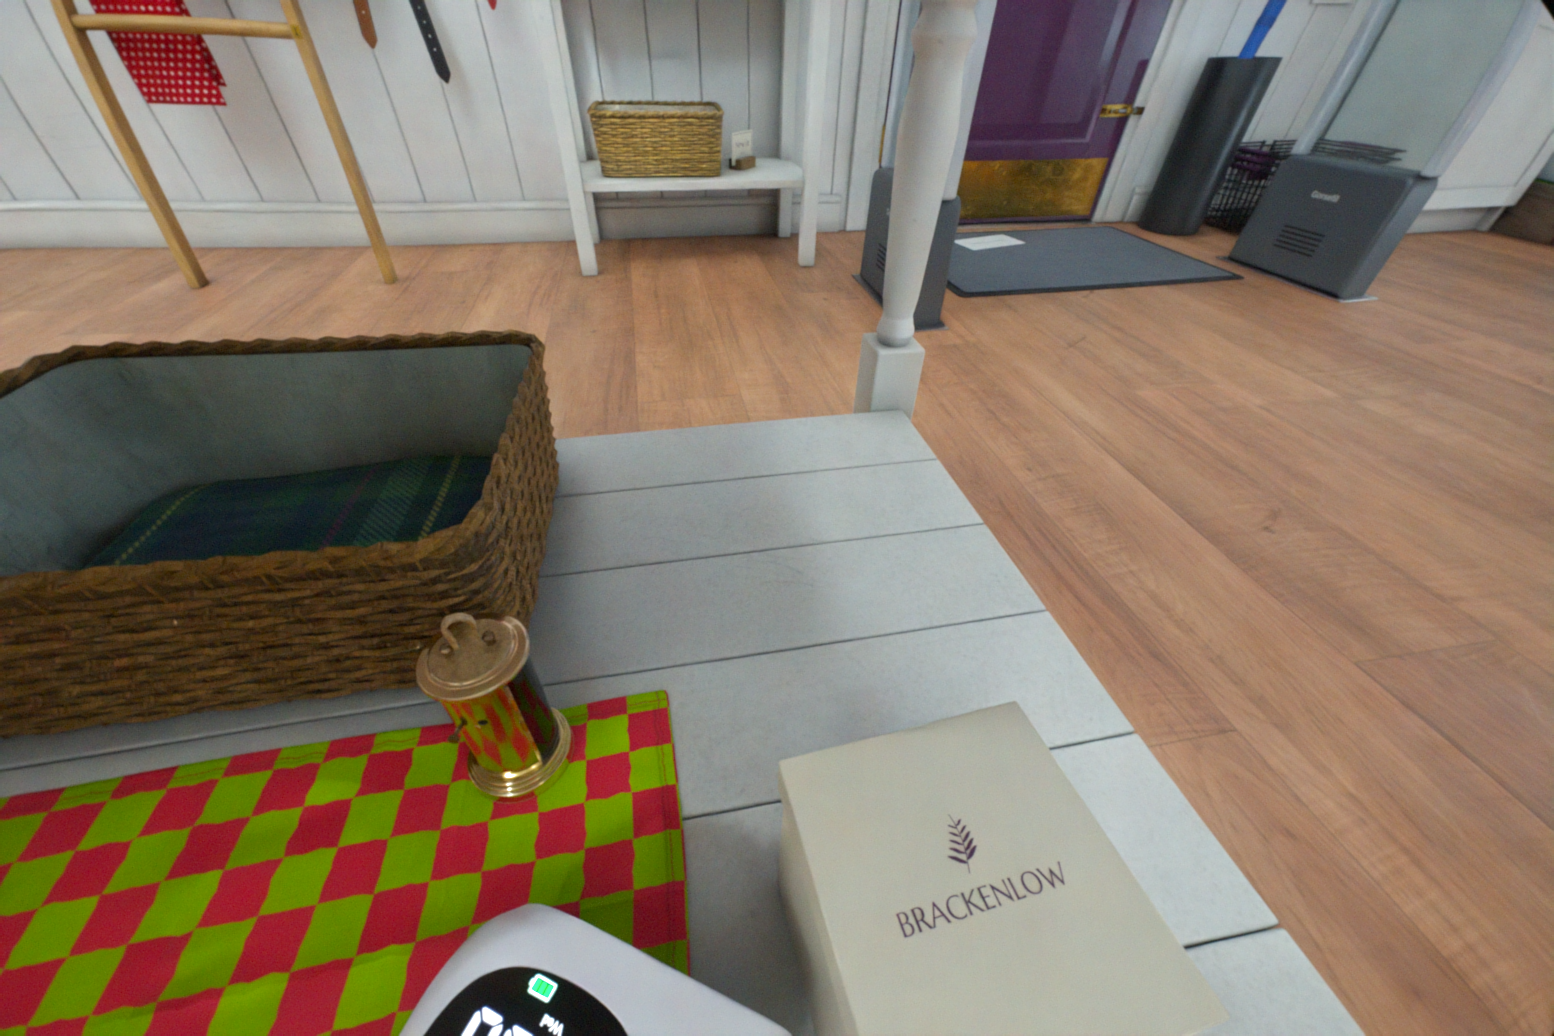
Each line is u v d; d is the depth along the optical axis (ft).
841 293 4.977
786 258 5.708
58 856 0.998
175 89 4.311
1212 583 2.411
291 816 1.045
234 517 1.452
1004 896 0.614
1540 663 2.139
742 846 1.021
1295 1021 0.862
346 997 0.856
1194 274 5.494
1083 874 0.632
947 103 1.607
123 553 1.360
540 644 1.345
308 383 1.599
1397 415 3.509
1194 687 2.023
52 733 1.145
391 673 1.196
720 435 2.045
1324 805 1.726
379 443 1.725
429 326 4.286
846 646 1.358
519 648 0.935
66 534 1.408
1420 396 3.694
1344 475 3.025
